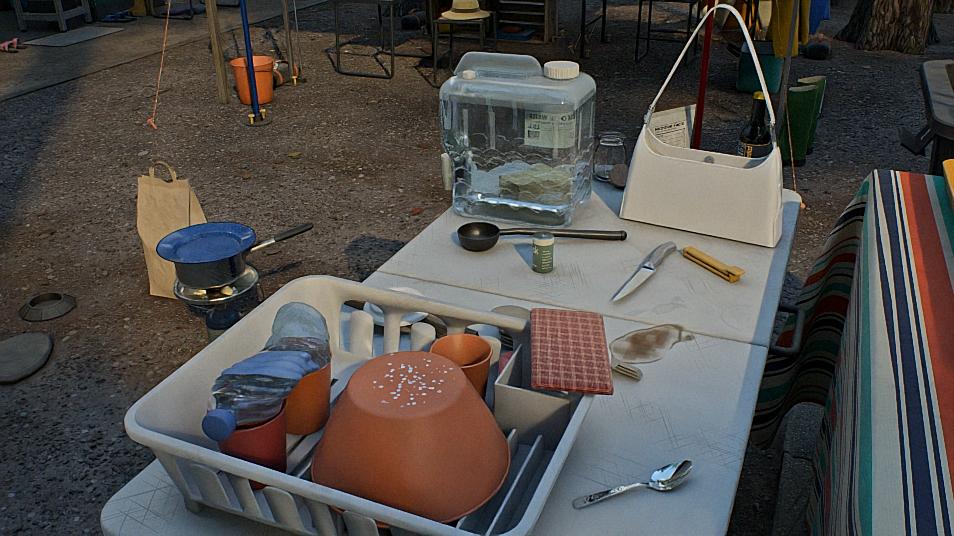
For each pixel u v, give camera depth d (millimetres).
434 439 766
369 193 3715
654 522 841
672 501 868
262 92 4973
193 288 2297
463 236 1384
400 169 3980
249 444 825
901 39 6028
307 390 908
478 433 799
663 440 956
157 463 931
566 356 897
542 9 6585
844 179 3796
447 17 5114
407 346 1142
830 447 1190
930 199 1234
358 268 3068
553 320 957
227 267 2289
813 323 1541
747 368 1084
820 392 1617
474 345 980
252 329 977
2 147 4356
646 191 1467
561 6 7850
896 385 812
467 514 778
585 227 1485
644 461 924
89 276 3034
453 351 985
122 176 3948
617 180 1631
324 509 750
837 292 1503
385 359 843
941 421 763
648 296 1258
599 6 7805
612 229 1476
